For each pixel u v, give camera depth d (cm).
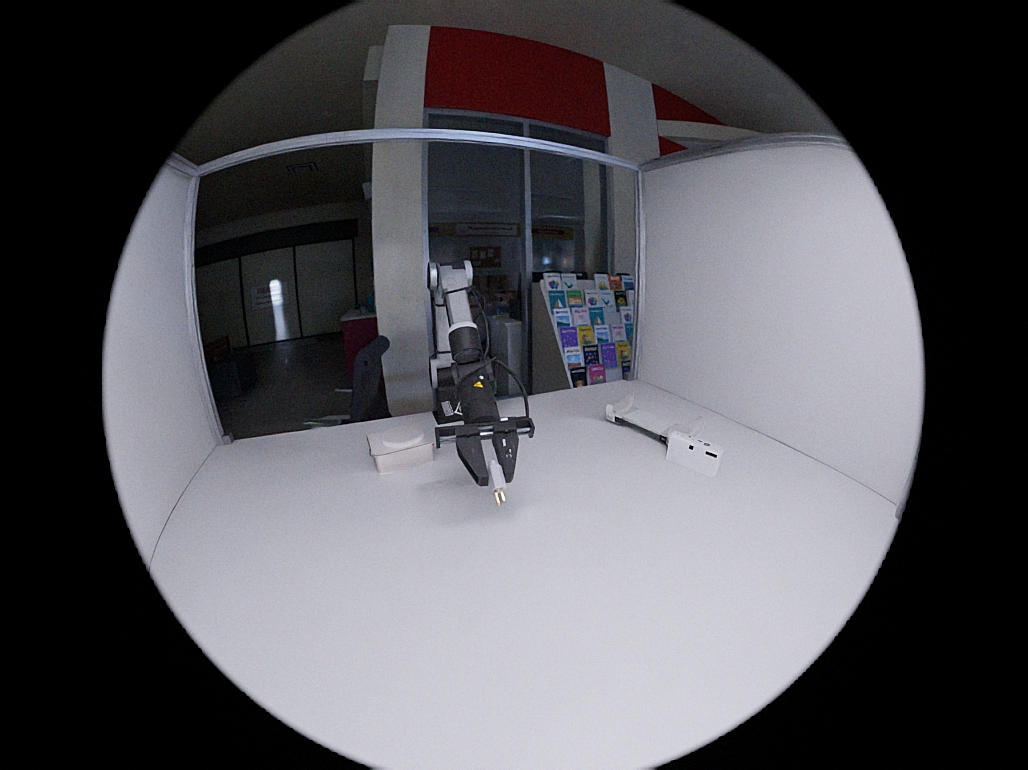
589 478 63.0
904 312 30.5
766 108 191.8
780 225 58.9
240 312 635.2
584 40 167.3
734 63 137.9
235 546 38.6
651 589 36.4
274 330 686.5
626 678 24.6
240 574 33.5
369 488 59.5
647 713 19.6
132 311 32.6
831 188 41.2
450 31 149.5
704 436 76.0
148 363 40.3
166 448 44.4
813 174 44.5
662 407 95.1
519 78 183.0
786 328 64.2
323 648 26.5
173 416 49.6
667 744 14.5
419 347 218.2
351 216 680.7
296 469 63.7
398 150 173.2
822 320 54.1
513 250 879.1
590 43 170.8
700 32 111.6
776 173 54.5
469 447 46.4
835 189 40.2
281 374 472.8
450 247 812.4
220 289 594.5
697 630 28.6
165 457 43.3
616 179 238.0
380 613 33.3
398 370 216.8
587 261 294.4
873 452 41.8
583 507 54.6
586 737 18.1
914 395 29.3
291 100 197.2
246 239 585.7
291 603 31.7
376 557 42.8
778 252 61.7
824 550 33.2
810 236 51.9
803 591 27.9
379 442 67.7
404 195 184.8
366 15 106.0
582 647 29.4
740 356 79.0
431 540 47.2
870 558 24.9
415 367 220.9
